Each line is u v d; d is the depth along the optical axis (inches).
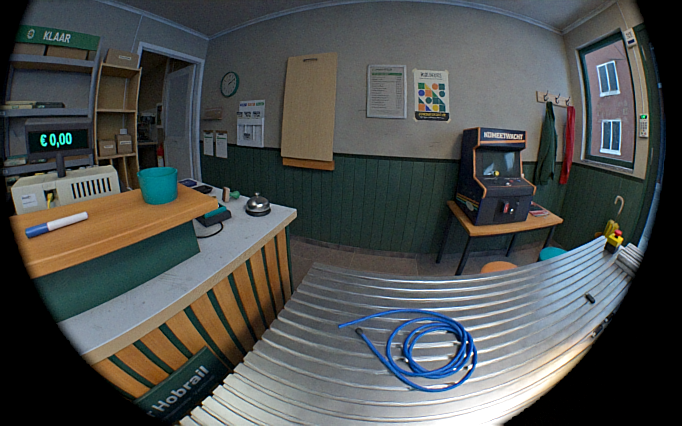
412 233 57.16
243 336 11.83
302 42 65.62
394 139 58.09
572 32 23.82
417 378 4.12
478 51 47.57
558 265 7.44
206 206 10.46
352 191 62.82
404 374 4.89
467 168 44.41
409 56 55.12
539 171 39.52
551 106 34.79
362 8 58.39
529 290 7.33
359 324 10.07
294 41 66.56
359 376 5.15
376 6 56.88
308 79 63.01
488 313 7.61
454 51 50.37
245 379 4.03
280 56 68.54
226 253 12.83
